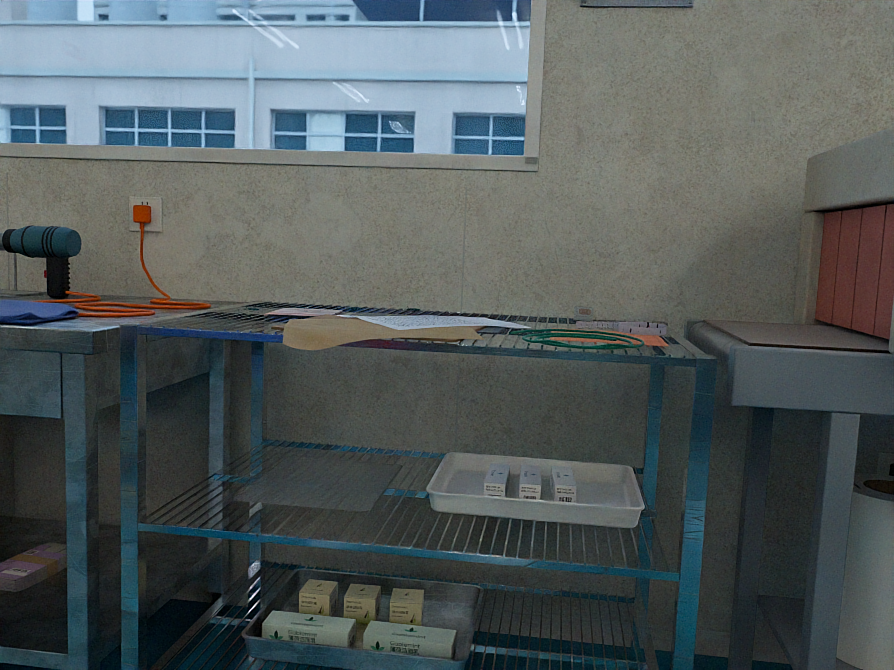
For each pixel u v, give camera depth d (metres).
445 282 1.833
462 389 1.853
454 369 1.851
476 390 1.849
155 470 1.983
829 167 1.439
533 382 1.829
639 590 1.692
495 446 1.857
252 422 1.774
